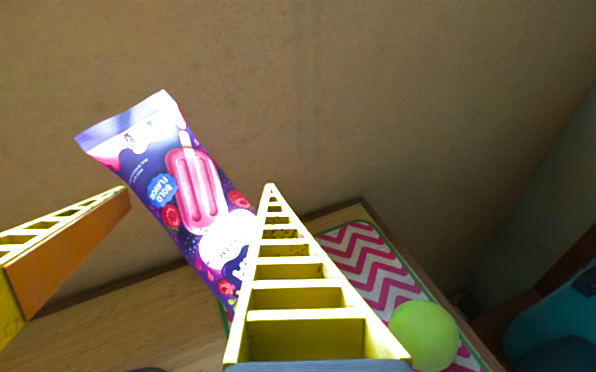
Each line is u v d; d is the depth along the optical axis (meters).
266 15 0.278
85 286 0.390
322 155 0.412
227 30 0.273
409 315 0.285
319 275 0.102
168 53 0.266
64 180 0.298
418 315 0.281
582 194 0.639
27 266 0.110
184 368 0.317
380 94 0.386
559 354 0.455
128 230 0.363
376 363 0.063
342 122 0.390
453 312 0.347
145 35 0.251
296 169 0.409
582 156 0.619
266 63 0.305
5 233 0.122
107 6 0.230
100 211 0.152
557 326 0.468
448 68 0.404
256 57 0.297
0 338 0.101
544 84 0.511
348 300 0.085
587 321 0.424
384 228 0.434
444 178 0.570
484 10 0.369
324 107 0.365
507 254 0.856
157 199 0.165
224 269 0.153
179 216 0.161
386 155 0.464
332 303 0.090
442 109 0.450
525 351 0.536
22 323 0.109
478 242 0.846
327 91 0.353
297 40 0.303
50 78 0.244
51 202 0.306
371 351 0.076
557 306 0.465
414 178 0.531
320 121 0.375
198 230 0.159
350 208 0.463
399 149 0.467
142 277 0.393
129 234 0.367
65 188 0.303
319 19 0.299
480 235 0.820
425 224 0.655
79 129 0.275
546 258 0.754
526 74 0.476
